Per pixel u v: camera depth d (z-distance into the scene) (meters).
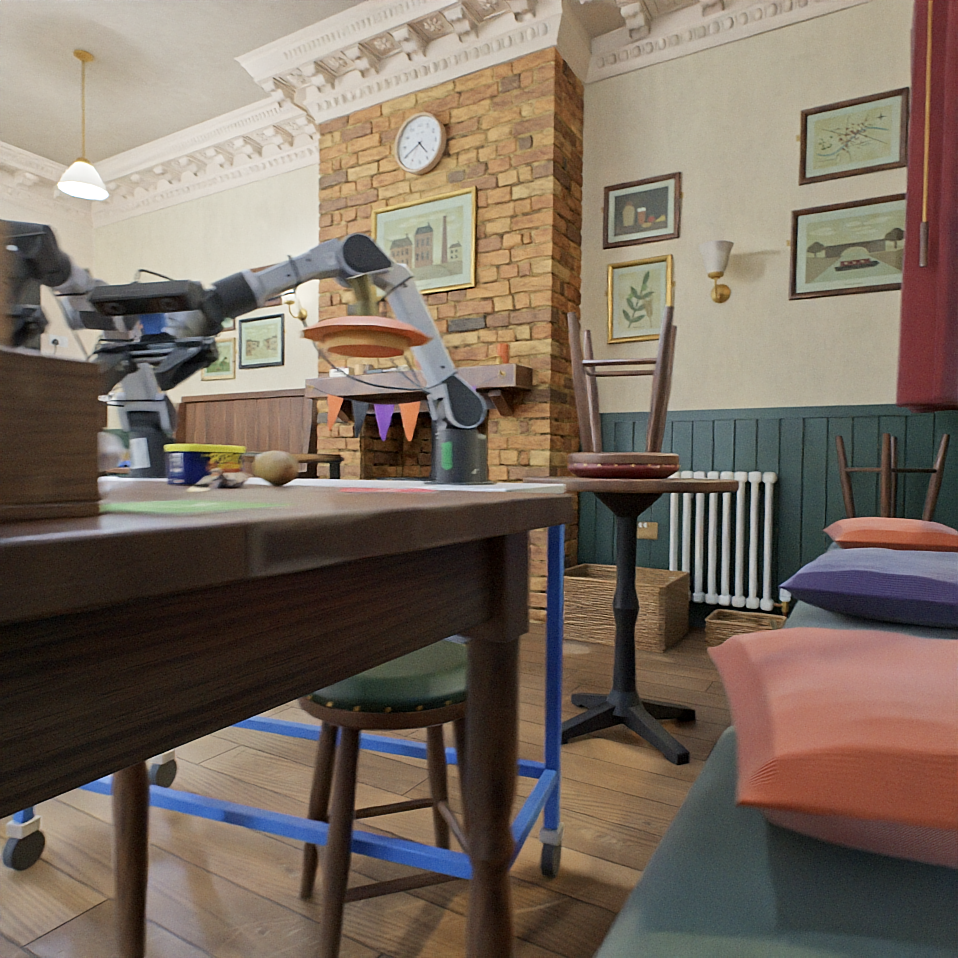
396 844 0.988
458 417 1.076
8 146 4.879
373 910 1.147
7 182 5.115
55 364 0.306
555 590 1.230
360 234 1.013
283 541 0.339
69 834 1.371
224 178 4.844
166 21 3.495
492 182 3.360
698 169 3.226
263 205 4.710
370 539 0.400
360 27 3.420
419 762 1.723
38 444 0.300
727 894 0.382
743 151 3.124
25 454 0.295
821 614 1.138
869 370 2.882
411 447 4.101
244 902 1.164
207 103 4.285
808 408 2.996
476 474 1.113
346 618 0.457
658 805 1.516
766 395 3.089
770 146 3.065
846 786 0.381
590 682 2.383
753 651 0.602
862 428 2.899
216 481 0.724
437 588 0.557
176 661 0.343
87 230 5.689
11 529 0.260
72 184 3.854
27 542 0.235
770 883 0.390
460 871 0.946
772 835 0.441
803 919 0.362
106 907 1.147
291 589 0.412
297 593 0.417
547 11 3.143
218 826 1.407
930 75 2.196
